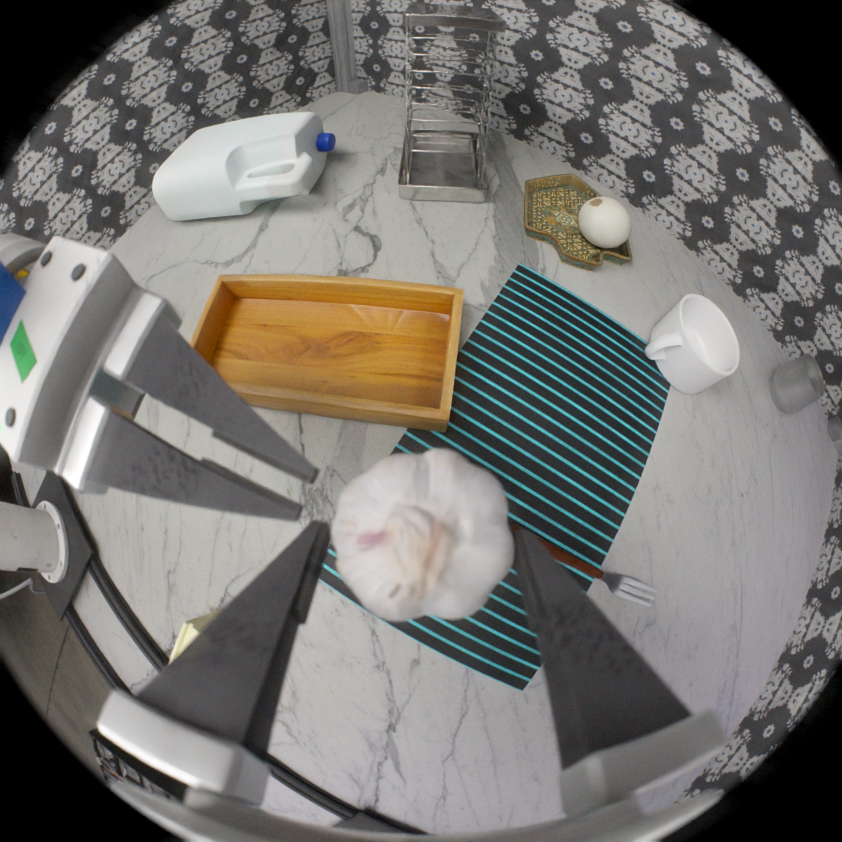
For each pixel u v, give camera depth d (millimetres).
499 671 310
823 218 203
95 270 67
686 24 133
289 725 282
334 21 422
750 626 304
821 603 250
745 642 296
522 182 516
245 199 425
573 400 399
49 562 263
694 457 381
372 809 242
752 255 386
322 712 292
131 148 369
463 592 81
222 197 414
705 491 368
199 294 440
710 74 189
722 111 231
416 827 230
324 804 229
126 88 247
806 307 341
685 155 353
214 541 345
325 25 428
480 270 451
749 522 353
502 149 549
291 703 293
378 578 79
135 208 481
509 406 395
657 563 343
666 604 327
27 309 59
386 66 543
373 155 533
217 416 89
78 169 294
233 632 57
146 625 305
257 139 373
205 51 308
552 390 402
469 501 84
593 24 241
